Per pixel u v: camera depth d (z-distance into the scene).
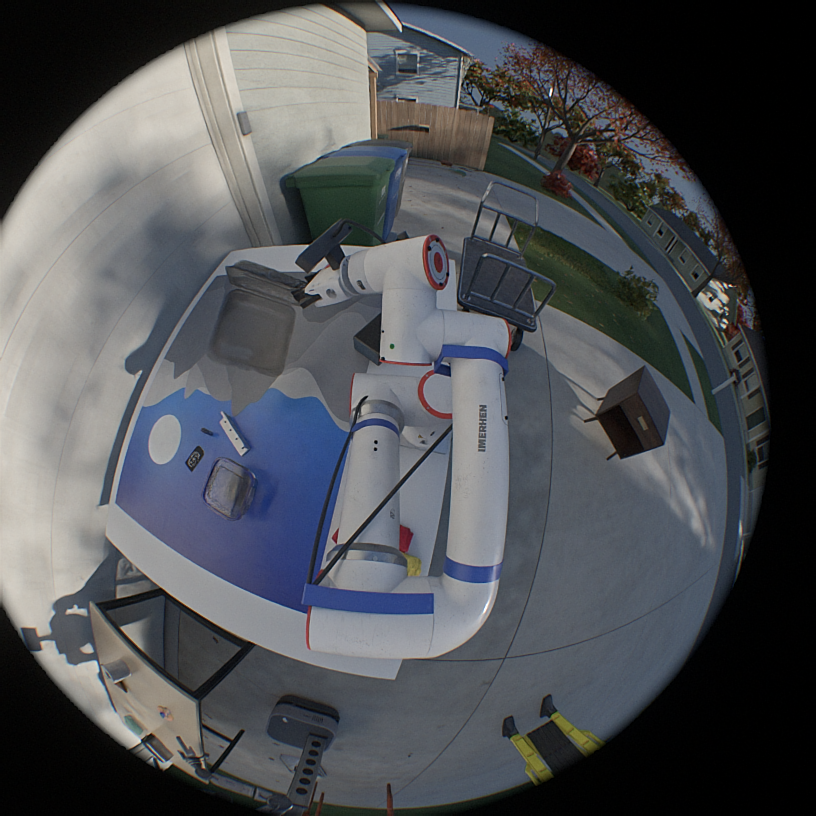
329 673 0.919
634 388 0.906
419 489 0.626
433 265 0.265
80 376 0.529
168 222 0.694
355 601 0.208
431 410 0.466
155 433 0.713
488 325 0.287
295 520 0.606
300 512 0.614
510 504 1.265
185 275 0.968
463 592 0.212
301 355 0.790
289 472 0.654
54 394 0.401
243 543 0.582
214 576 0.542
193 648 0.914
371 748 0.562
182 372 0.801
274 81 0.413
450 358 0.315
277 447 0.681
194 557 0.559
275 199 1.208
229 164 0.767
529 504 1.252
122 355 0.743
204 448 0.687
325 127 1.167
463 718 0.655
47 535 0.295
